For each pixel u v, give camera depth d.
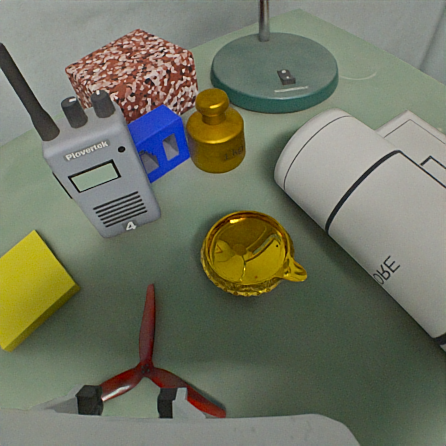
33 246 0.265
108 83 0.286
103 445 0.105
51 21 0.328
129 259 0.264
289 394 0.205
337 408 0.198
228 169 0.301
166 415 0.158
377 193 0.199
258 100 0.330
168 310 0.240
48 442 0.103
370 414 0.194
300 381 0.209
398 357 0.211
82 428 0.114
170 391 0.168
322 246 0.259
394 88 0.359
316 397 0.203
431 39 0.913
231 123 0.275
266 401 0.204
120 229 0.268
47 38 0.338
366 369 0.209
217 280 0.226
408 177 0.198
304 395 0.204
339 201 0.214
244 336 0.227
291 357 0.217
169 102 0.324
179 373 0.217
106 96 0.183
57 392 0.212
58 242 0.277
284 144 0.319
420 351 0.211
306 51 0.363
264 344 0.223
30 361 0.224
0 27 0.299
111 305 0.245
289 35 0.388
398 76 0.371
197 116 0.282
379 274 0.207
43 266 0.254
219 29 0.474
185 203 0.289
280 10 0.513
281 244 0.240
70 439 0.106
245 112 0.347
